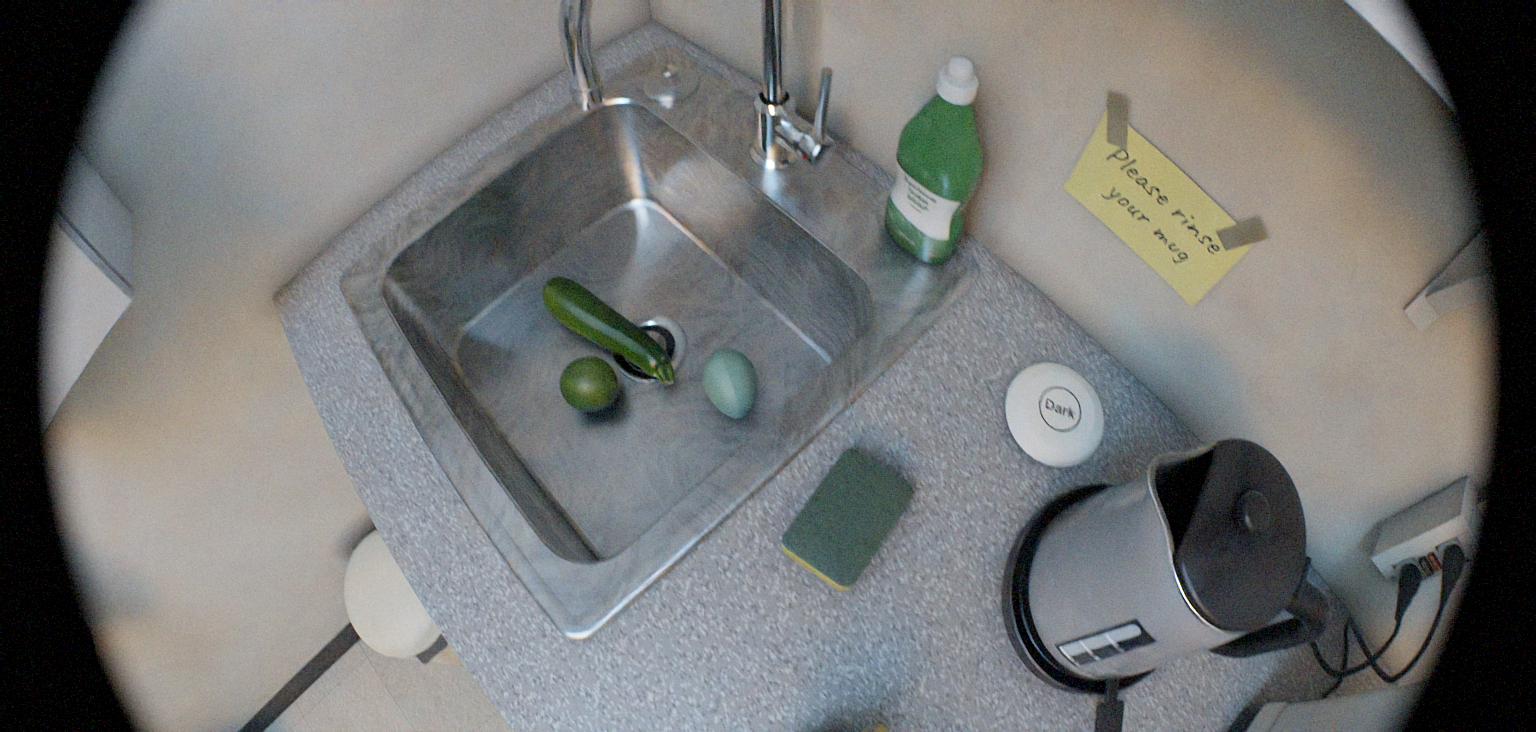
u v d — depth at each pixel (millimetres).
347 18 501
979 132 551
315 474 887
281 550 907
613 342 756
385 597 981
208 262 532
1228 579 287
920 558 517
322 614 1114
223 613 841
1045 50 433
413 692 1246
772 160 682
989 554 516
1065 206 528
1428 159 215
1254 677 444
